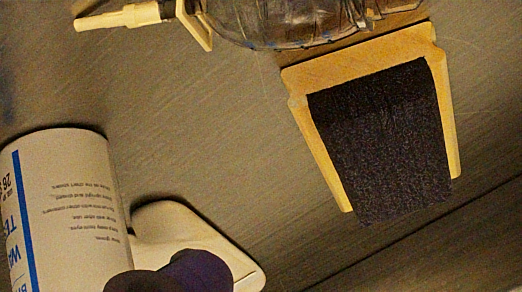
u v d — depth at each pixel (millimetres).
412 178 448
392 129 394
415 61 379
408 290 613
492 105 473
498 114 484
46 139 386
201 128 422
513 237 566
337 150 401
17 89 359
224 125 425
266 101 414
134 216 481
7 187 386
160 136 420
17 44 333
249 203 511
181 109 403
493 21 398
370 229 594
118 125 402
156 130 414
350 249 620
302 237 578
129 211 484
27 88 360
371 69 382
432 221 609
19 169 383
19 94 363
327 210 547
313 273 647
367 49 385
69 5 321
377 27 381
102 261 369
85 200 378
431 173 448
